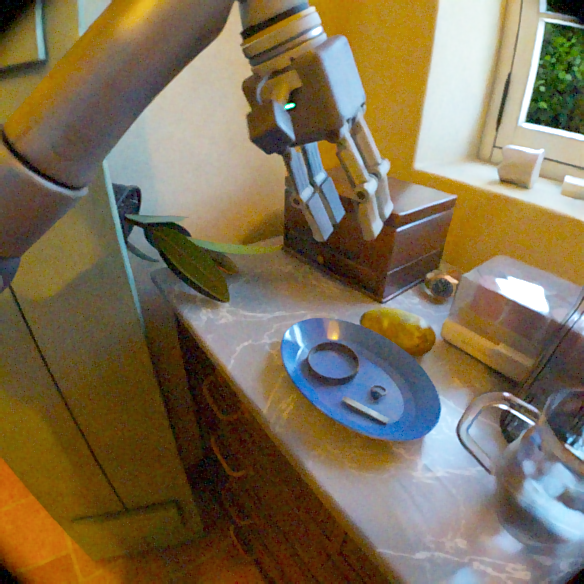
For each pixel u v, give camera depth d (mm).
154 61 210
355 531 281
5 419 574
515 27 675
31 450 631
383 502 299
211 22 211
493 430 365
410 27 616
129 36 194
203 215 752
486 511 289
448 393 411
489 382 426
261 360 450
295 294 589
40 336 515
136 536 872
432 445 350
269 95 254
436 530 277
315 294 590
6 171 202
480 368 448
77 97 202
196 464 1131
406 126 703
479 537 270
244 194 791
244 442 566
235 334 494
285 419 374
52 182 225
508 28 688
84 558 936
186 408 990
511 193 594
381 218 336
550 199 582
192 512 913
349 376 409
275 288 603
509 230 602
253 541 809
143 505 833
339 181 636
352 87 257
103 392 609
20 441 611
